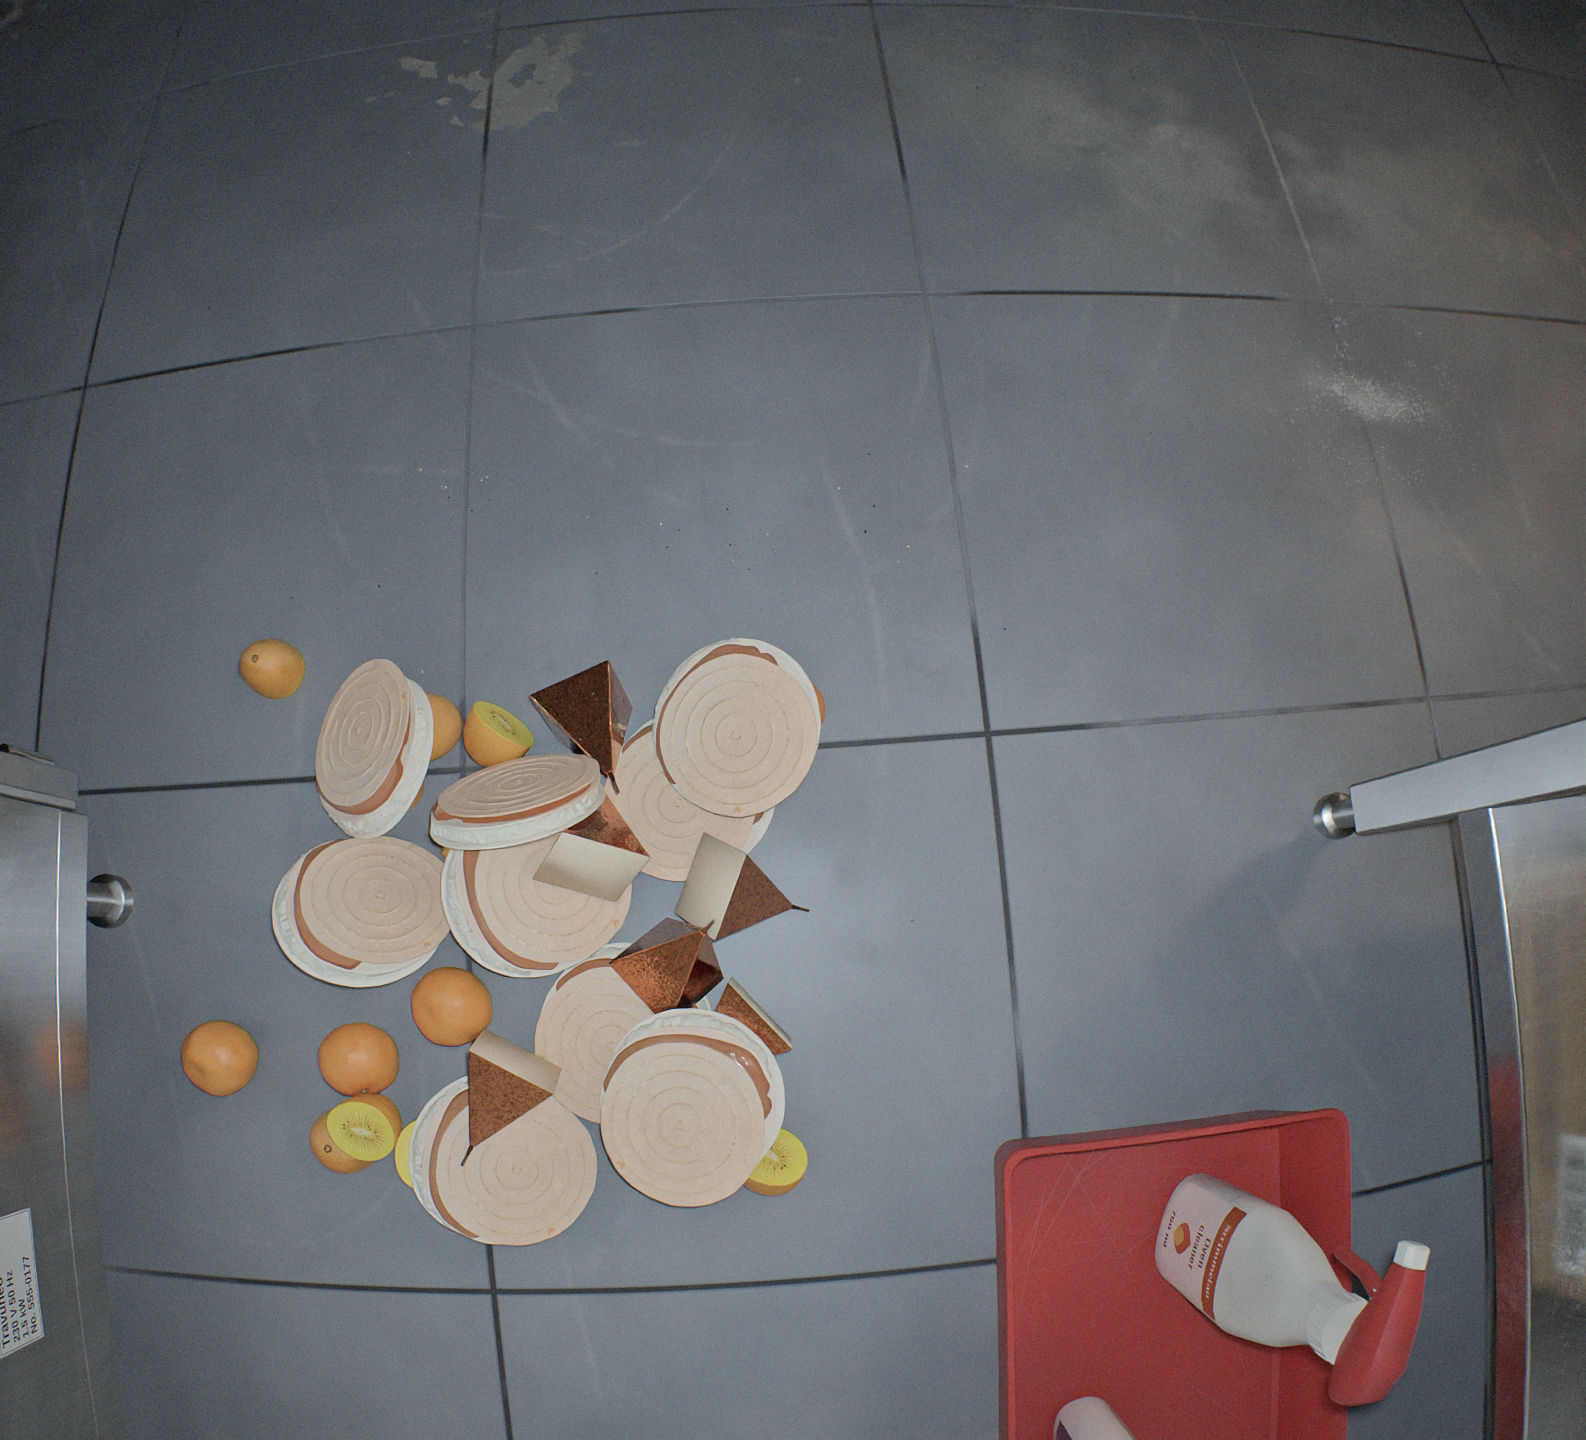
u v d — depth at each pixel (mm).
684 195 885
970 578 803
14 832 568
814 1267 687
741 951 738
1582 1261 478
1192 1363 664
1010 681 784
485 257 870
